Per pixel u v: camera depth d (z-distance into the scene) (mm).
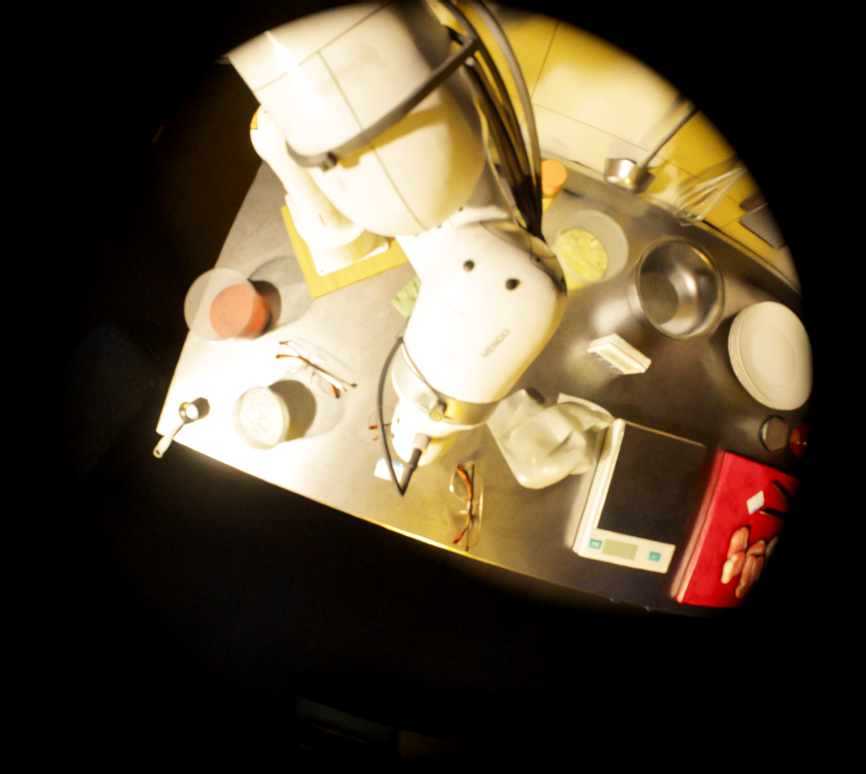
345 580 1402
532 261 150
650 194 528
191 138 1471
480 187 193
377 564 1405
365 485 566
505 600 1402
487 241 151
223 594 1395
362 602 1398
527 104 116
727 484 553
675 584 562
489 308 153
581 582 562
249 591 1396
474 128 115
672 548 534
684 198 500
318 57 90
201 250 1450
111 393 1077
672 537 524
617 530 524
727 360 577
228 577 1398
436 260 168
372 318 576
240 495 1412
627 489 526
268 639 1388
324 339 575
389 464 174
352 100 98
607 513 525
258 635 1389
